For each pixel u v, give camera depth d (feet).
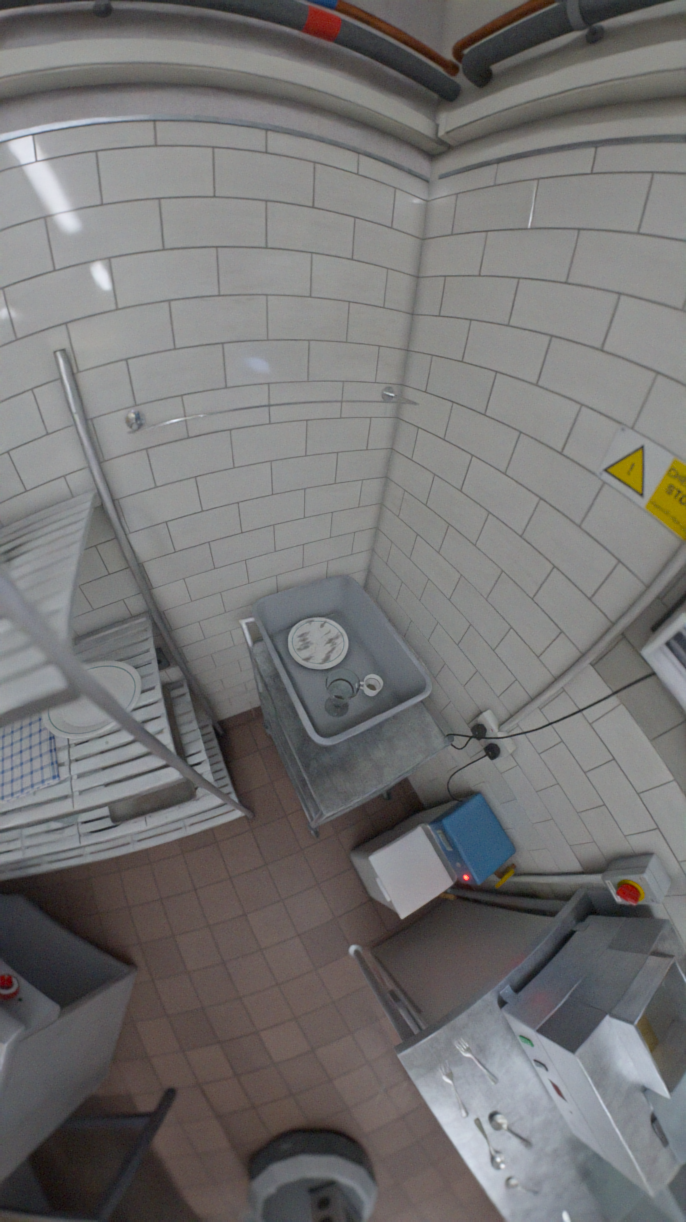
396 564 3.401
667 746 1.048
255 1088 1.697
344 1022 2.511
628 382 0.774
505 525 1.921
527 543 1.796
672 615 0.937
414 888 2.766
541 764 2.100
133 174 0.495
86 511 1.602
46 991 1.966
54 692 0.874
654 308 0.463
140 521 2.242
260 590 3.466
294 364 1.818
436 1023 1.140
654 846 1.065
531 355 1.164
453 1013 1.167
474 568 2.356
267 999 2.757
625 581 1.203
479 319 1.305
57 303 0.878
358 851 3.897
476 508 2.116
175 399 1.686
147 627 2.788
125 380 1.434
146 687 2.374
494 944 1.952
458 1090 0.682
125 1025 2.125
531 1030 0.745
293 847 4.419
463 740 3.121
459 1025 1.061
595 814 1.577
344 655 3.387
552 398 1.198
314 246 1.157
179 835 3.852
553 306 0.873
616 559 1.222
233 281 1.217
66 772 1.843
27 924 2.591
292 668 3.368
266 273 1.236
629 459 0.953
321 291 1.430
